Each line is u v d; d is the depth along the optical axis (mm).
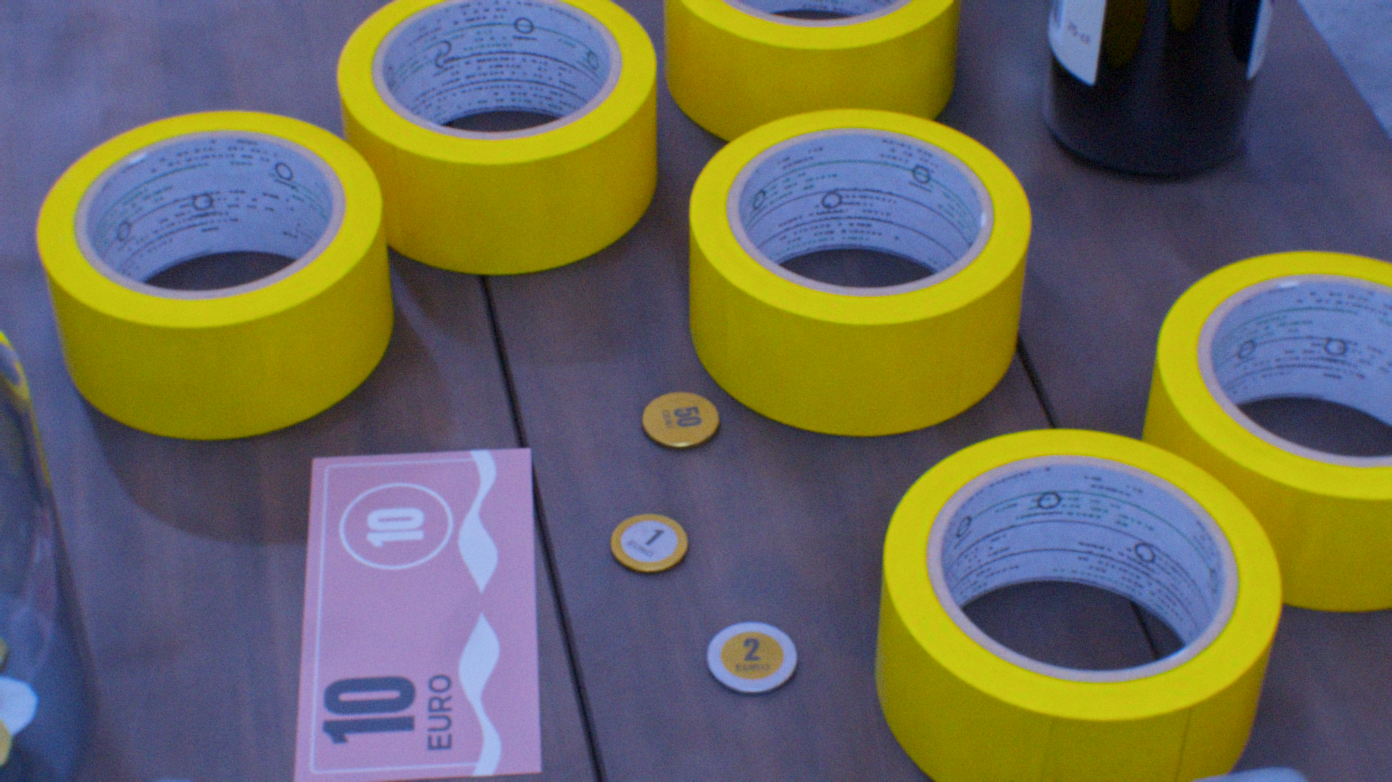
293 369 782
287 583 747
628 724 709
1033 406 804
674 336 828
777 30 871
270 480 778
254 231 852
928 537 696
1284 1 970
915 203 839
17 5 963
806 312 765
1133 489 716
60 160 894
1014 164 895
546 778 695
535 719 709
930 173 827
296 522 765
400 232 850
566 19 881
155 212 834
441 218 836
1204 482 712
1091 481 720
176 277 848
